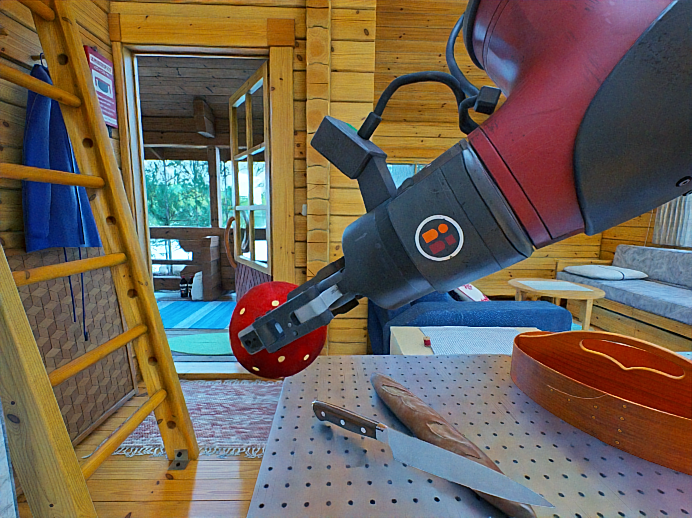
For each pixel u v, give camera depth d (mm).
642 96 125
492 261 148
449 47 235
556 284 2688
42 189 1196
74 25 1109
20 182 1224
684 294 2516
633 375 516
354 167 206
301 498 359
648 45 125
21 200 1229
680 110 121
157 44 1717
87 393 1481
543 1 165
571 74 145
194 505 1132
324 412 476
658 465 415
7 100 1176
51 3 1075
